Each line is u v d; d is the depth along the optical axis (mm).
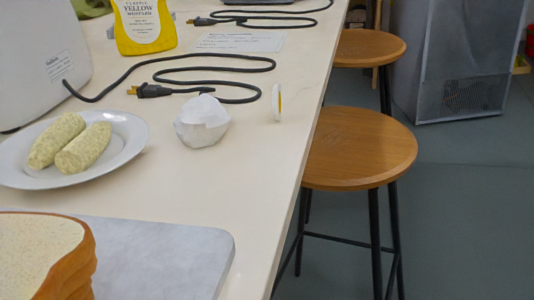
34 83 516
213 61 679
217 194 393
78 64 590
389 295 1153
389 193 1156
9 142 458
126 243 330
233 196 389
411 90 2321
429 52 2136
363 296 1436
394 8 2403
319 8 885
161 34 713
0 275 237
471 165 2021
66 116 465
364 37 1593
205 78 623
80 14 921
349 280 1495
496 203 1788
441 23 2072
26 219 276
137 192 402
